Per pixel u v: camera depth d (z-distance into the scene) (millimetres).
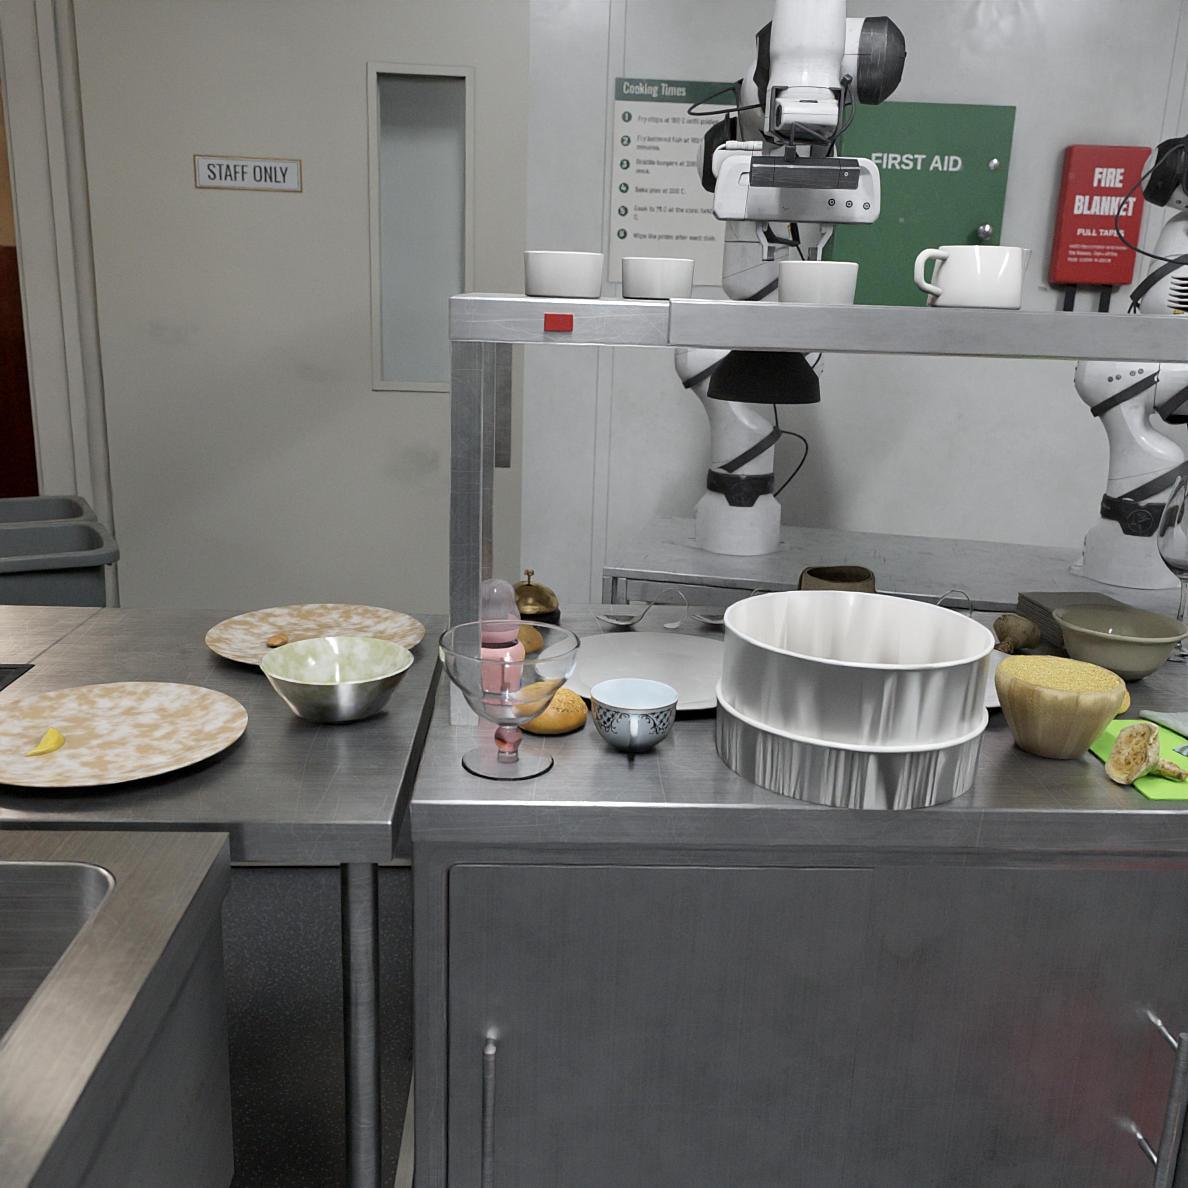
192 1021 892
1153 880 1100
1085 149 2516
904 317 1050
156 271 2329
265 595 2512
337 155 2293
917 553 2098
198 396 2396
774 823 1015
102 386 2433
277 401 2408
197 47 2229
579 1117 1112
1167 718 1221
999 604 1786
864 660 1220
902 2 2464
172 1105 847
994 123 2418
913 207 2454
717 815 1011
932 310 1049
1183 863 1064
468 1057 1090
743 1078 1109
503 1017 1081
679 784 1047
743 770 1064
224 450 2427
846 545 2144
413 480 2467
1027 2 2475
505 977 1070
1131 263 2582
